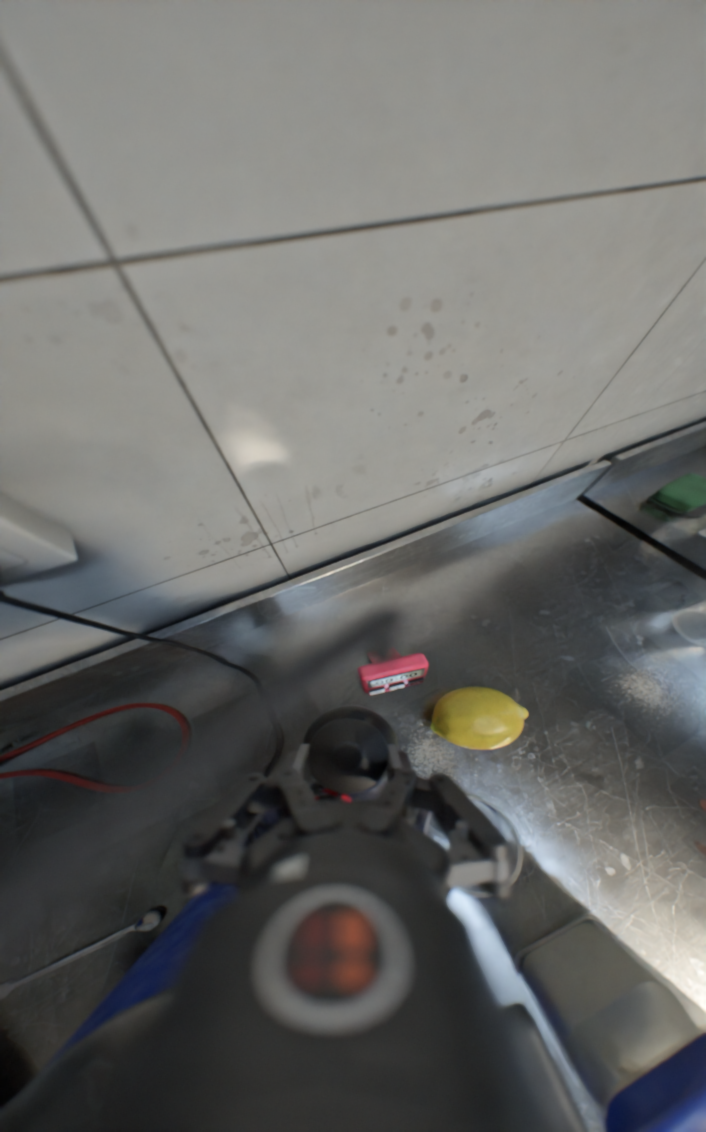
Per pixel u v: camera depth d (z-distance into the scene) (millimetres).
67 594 276
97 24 87
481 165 147
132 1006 155
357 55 108
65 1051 147
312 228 141
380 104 119
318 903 67
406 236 158
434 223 158
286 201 130
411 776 194
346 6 100
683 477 588
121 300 135
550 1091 159
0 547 177
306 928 61
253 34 97
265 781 190
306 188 130
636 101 151
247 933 63
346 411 234
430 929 64
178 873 324
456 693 368
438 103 125
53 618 296
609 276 231
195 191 118
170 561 296
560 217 181
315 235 143
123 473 202
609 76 139
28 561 193
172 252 129
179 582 332
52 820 351
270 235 137
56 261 118
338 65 108
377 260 161
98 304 133
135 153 106
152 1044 50
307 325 174
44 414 158
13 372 140
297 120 114
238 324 160
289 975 54
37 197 105
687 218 217
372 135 125
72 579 263
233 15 94
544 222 180
